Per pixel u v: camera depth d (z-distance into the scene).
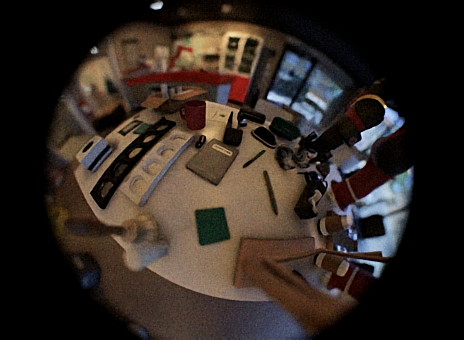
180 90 0.424
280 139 0.432
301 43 0.719
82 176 0.130
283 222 0.215
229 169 0.270
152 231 0.140
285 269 0.079
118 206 0.148
